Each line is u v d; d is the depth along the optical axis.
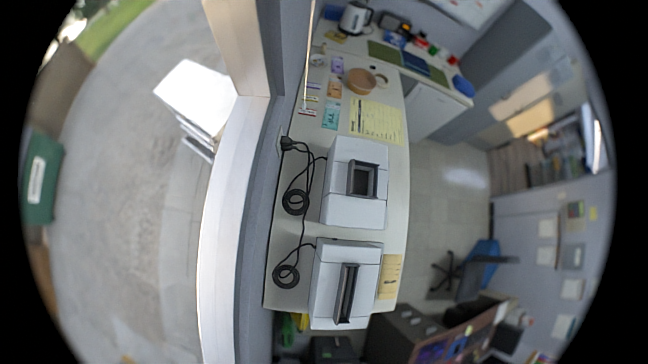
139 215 1.239
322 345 1.081
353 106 0.727
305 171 0.638
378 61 0.839
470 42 0.788
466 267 1.091
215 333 0.269
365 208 0.461
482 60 0.747
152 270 1.143
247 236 0.382
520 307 0.754
